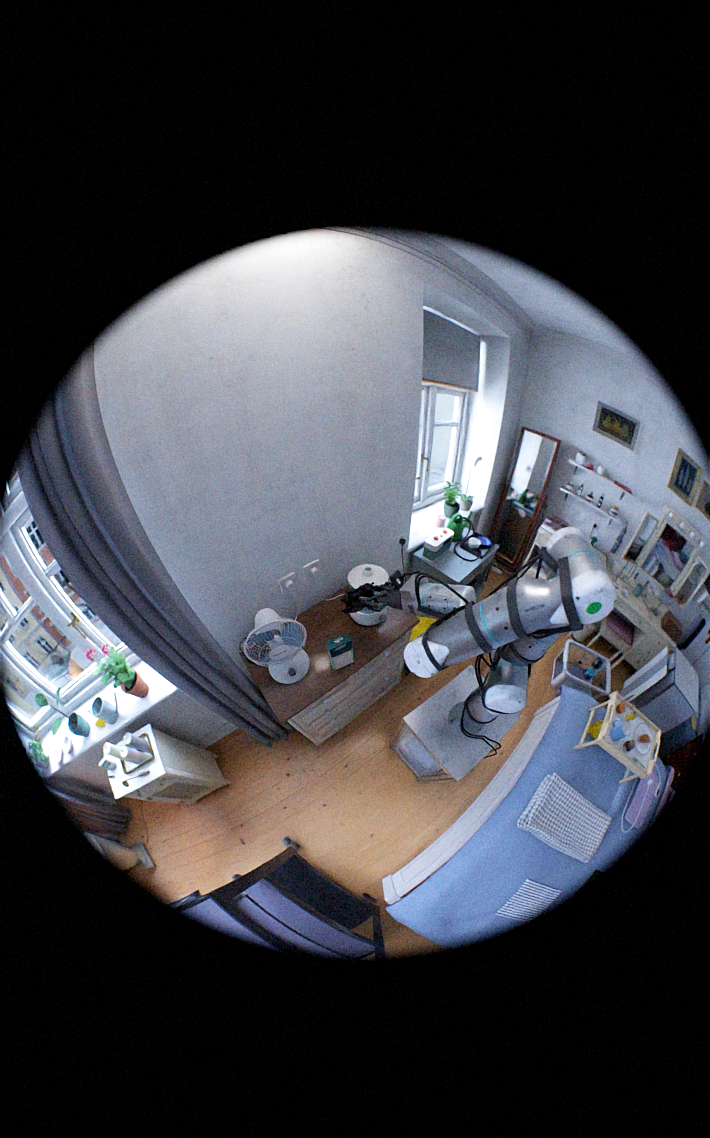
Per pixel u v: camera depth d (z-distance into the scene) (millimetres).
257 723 1222
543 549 413
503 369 1156
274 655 788
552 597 332
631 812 378
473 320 799
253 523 808
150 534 560
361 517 1157
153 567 535
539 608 346
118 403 280
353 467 950
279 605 1122
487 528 2489
